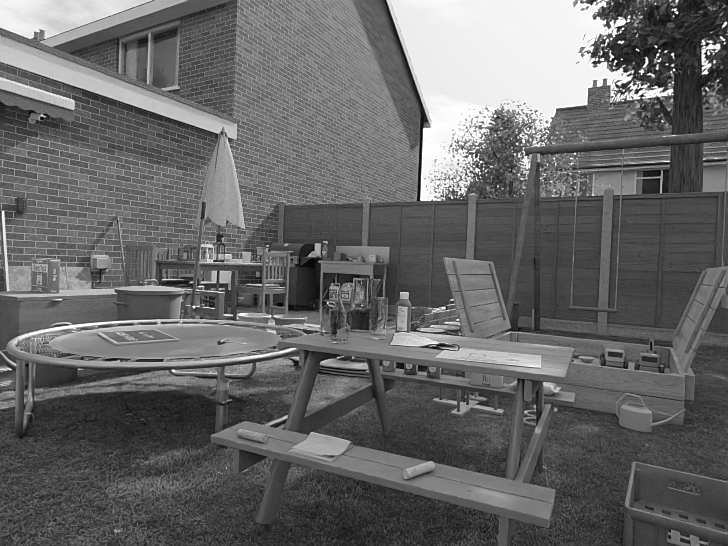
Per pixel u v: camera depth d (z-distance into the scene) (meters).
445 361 1.396
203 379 3.160
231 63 7.853
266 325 3.148
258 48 8.256
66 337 2.456
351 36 10.768
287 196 9.092
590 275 6.358
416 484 1.115
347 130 10.793
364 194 11.564
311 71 9.564
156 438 2.101
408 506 1.591
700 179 8.064
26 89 5.037
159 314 3.305
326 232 8.429
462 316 3.230
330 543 1.368
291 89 9.058
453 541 1.405
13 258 5.186
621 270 6.184
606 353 3.446
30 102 5.079
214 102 8.039
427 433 2.293
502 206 6.928
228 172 6.210
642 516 1.337
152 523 1.436
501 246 6.933
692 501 1.601
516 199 6.816
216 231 7.624
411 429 2.353
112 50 9.417
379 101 12.003
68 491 1.590
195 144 7.199
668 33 7.341
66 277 5.599
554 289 6.562
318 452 1.266
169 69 9.945
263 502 1.431
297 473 1.797
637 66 8.975
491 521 1.514
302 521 1.464
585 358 3.705
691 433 2.457
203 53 8.173
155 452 1.955
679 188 8.118
